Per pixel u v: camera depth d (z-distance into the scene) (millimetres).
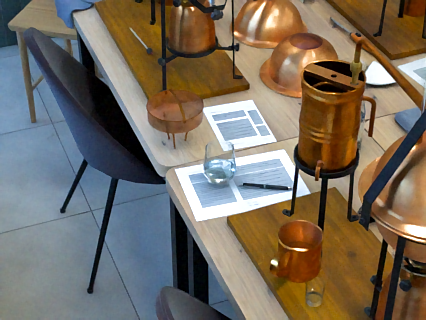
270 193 2243
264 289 1982
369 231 2105
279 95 2593
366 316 1895
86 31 2877
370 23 2891
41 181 3470
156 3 2987
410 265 1626
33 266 3102
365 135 2441
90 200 3383
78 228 3258
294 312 1902
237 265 2041
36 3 3623
